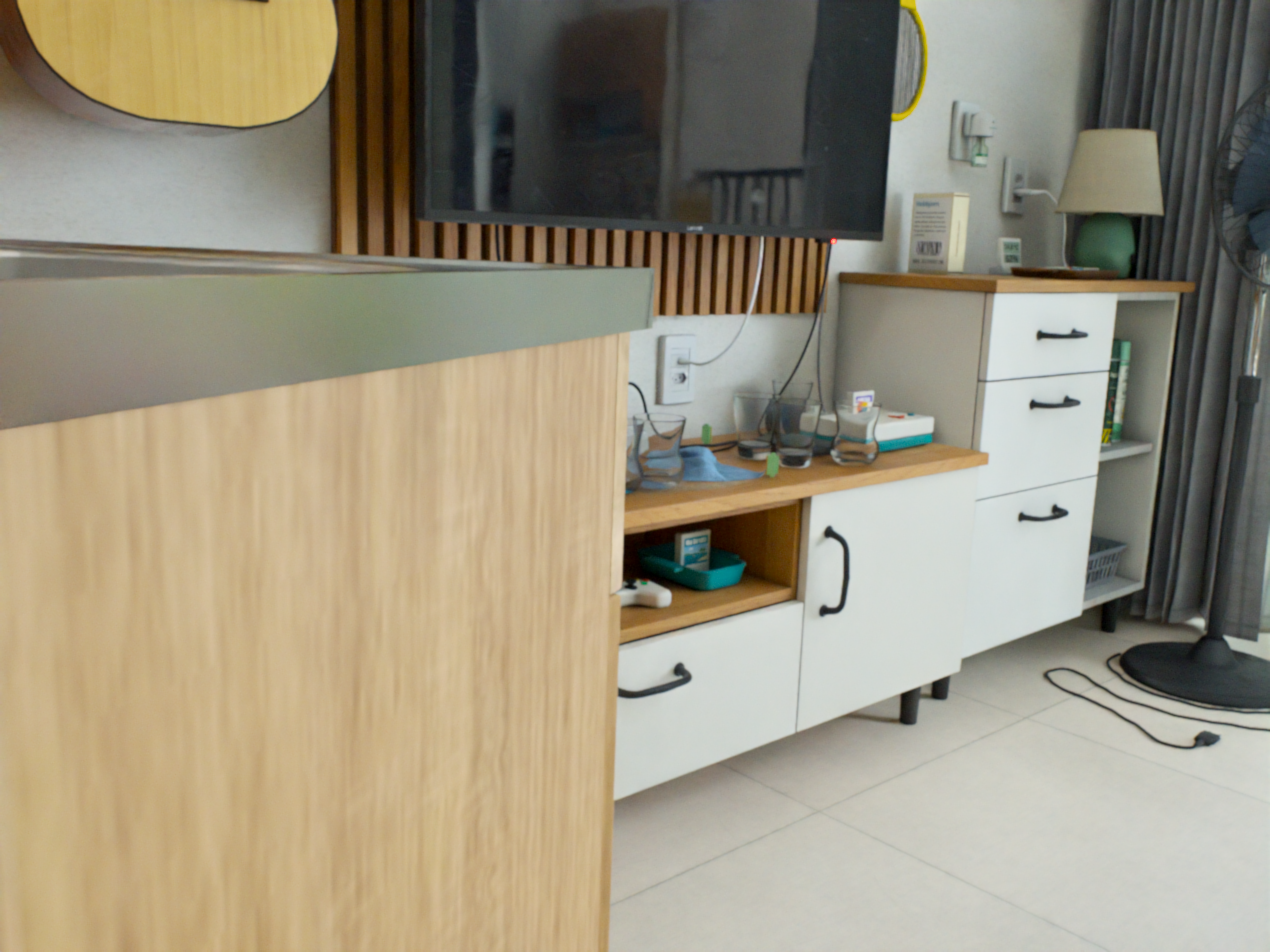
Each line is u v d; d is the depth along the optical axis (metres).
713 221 1.844
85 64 1.227
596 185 1.678
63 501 0.262
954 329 2.170
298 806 0.357
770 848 1.729
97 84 1.237
